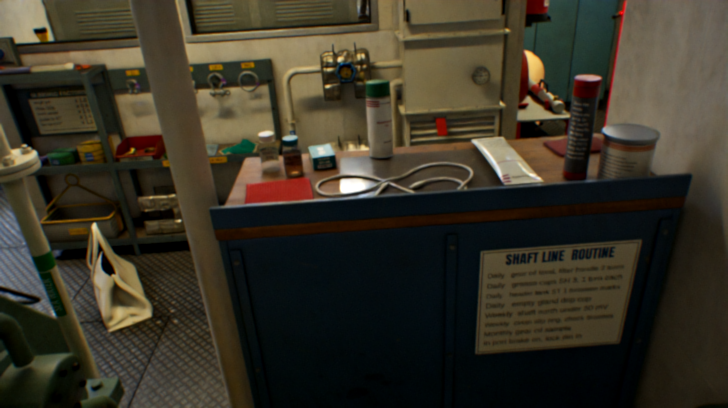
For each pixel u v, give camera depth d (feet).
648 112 4.252
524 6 7.660
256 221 3.525
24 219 4.385
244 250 3.625
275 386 4.226
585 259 3.792
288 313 3.894
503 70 8.148
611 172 3.721
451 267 3.750
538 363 4.250
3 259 8.800
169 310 7.287
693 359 3.892
